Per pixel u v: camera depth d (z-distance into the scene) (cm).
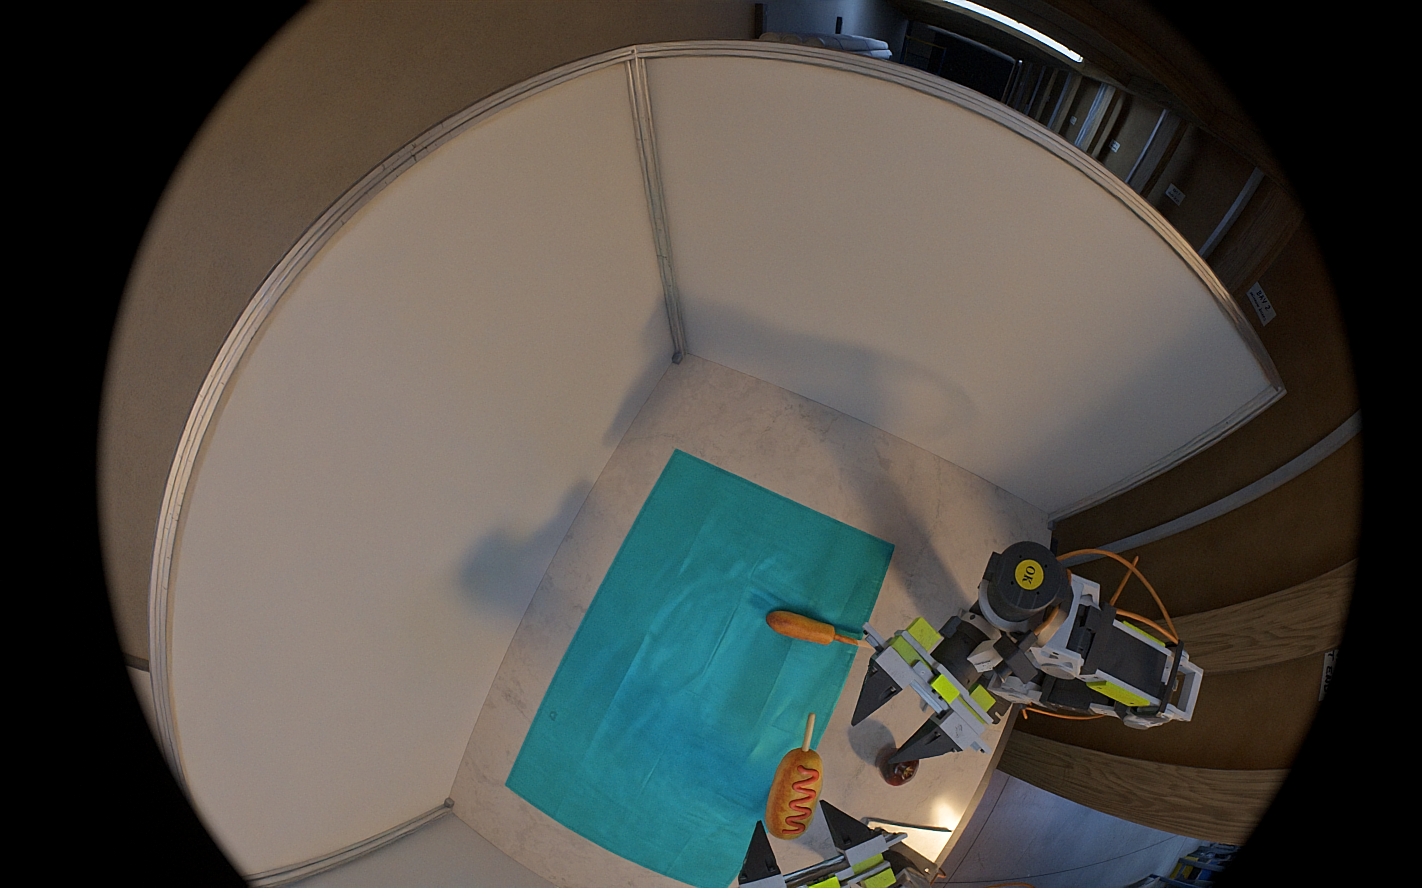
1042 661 25.2
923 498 71.8
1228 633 22.1
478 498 42.5
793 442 76.4
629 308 58.1
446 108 25.1
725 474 73.8
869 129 27.5
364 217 14.6
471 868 32.2
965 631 29.4
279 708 13.2
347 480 22.7
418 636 36.5
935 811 47.3
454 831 39.4
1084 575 91.9
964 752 51.9
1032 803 99.8
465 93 25.7
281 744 11.8
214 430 8.0
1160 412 31.7
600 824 47.9
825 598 64.9
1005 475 67.9
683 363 83.9
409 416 28.1
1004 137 20.4
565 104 24.4
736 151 36.5
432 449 32.6
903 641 31.6
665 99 31.4
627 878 42.8
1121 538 78.9
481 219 25.5
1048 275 30.7
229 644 8.7
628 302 57.0
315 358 16.1
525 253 33.1
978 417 58.9
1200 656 27.9
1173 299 19.6
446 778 45.3
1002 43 128.6
